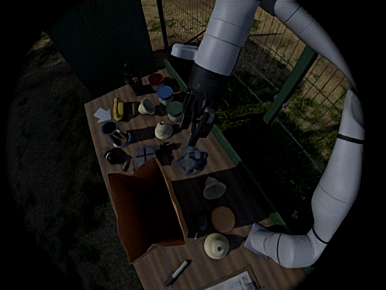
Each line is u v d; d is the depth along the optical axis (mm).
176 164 827
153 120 964
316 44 198
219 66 255
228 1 202
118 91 1088
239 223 698
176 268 636
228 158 832
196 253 658
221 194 735
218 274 616
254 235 637
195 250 663
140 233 525
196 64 273
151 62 1410
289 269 594
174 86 1071
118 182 528
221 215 664
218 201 745
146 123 958
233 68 269
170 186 544
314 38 193
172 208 744
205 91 283
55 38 874
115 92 1086
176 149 873
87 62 1129
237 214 715
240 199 742
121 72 1347
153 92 1060
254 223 684
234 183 776
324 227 311
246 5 198
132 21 1047
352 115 249
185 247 671
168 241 480
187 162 801
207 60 255
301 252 355
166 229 704
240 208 725
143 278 624
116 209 429
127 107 1020
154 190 783
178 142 890
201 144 876
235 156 756
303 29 194
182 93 1040
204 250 661
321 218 307
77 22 874
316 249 348
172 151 869
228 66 258
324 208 296
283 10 191
